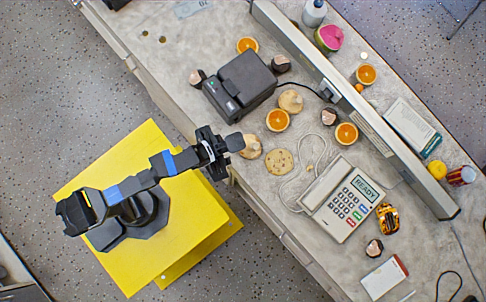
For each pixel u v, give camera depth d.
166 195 1.570
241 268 2.443
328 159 1.591
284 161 1.575
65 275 2.408
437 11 2.739
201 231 1.561
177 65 1.635
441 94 2.643
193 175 1.594
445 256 1.541
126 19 1.662
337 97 1.551
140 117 2.571
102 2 1.673
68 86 2.592
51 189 2.487
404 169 1.522
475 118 2.624
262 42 1.658
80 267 2.419
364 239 1.546
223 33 1.661
